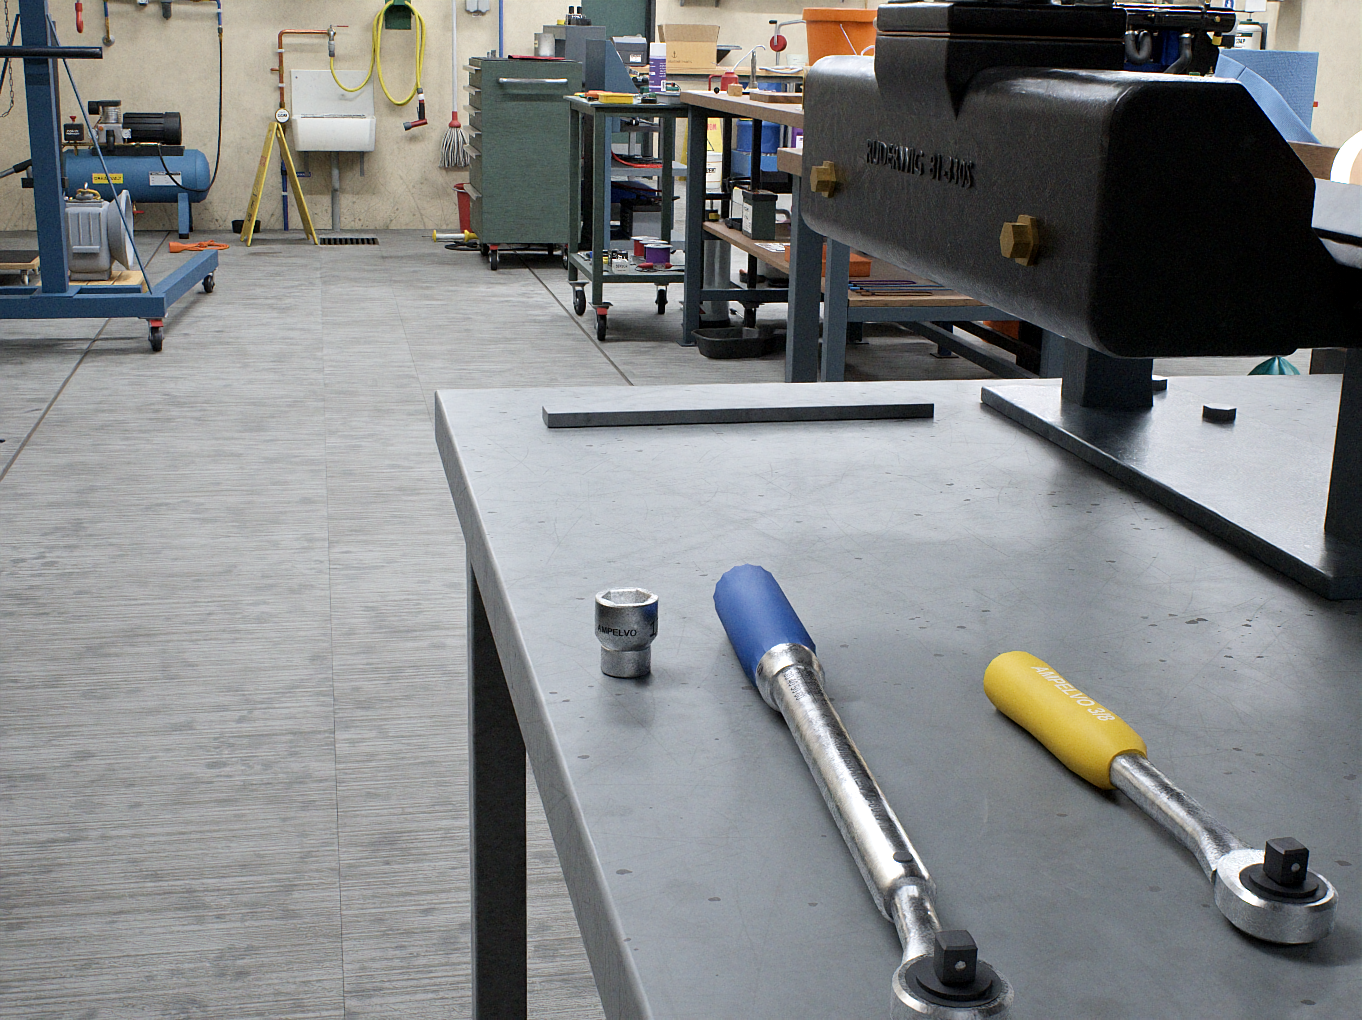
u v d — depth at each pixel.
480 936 1.308
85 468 4.362
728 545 0.887
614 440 1.107
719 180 12.553
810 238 3.166
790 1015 0.463
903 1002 0.446
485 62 7.774
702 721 0.660
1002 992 0.448
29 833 2.403
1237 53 4.638
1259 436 1.109
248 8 9.126
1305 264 0.760
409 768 2.651
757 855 0.554
